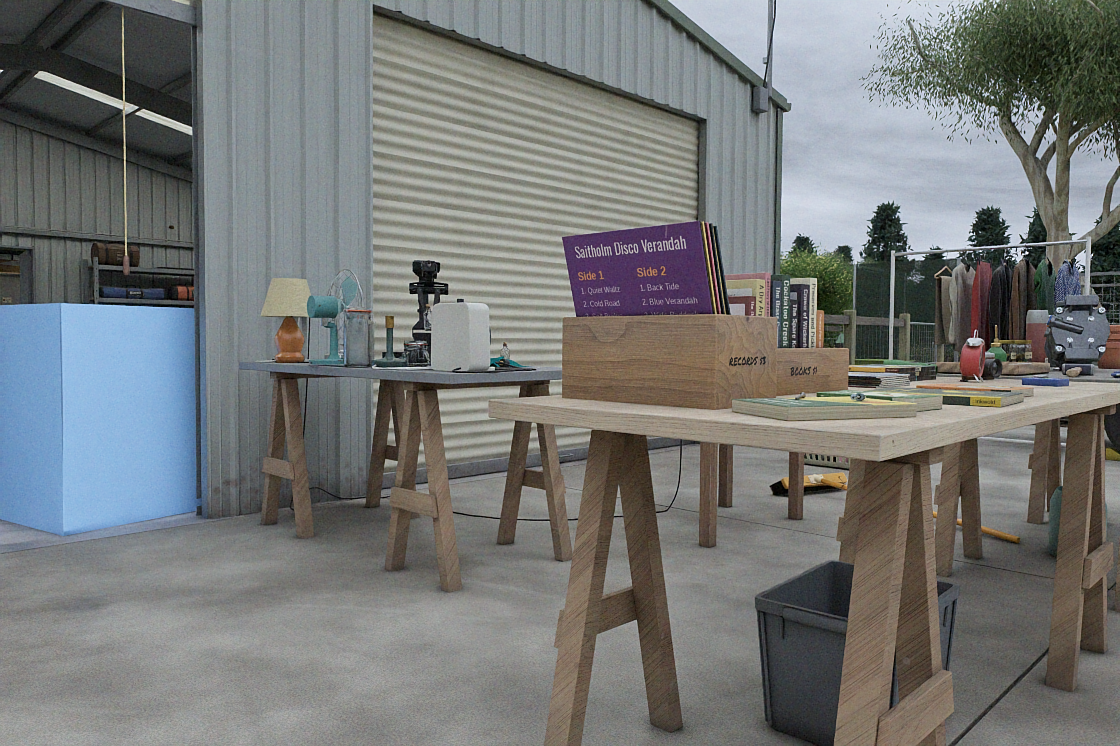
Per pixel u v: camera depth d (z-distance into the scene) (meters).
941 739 1.372
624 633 2.409
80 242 11.435
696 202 6.797
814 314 1.841
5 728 1.800
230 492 3.948
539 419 1.446
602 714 1.888
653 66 6.128
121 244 11.790
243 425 3.984
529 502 4.329
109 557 3.196
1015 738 1.787
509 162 5.300
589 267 1.520
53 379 3.539
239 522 3.814
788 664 1.776
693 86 6.539
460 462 5.097
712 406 1.354
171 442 3.943
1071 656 2.039
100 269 11.492
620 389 1.495
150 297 11.617
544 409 1.437
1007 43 26.059
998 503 4.391
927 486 1.289
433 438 2.852
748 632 2.425
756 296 1.663
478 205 5.116
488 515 4.003
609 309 1.516
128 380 3.756
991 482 5.046
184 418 3.998
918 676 1.350
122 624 2.455
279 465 3.604
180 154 11.855
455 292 5.017
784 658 1.781
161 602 2.660
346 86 4.324
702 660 2.210
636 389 1.468
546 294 5.564
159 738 1.761
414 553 3.287
